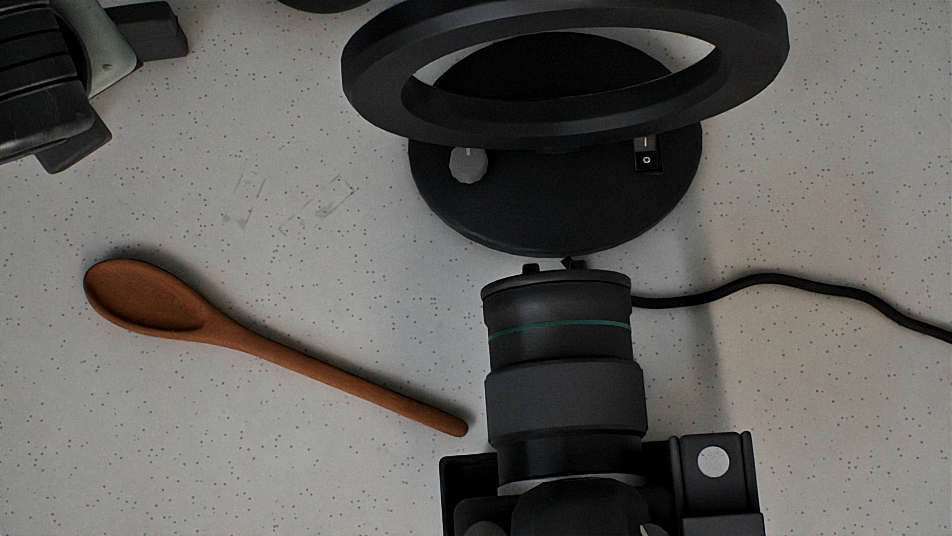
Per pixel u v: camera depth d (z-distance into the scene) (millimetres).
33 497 920
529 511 727
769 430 921
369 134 963
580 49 952
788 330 933
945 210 947
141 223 953
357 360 934
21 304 944
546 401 754
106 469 923
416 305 940
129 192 957
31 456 925
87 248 951
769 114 961
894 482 914
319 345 936
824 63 967
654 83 870
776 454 918
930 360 928
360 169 958
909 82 964
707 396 926
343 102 967
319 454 923
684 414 924
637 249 945
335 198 955
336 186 956
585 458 750
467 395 928
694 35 755
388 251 947
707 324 935
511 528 729
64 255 950
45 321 942
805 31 972
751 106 962
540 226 929
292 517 915
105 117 968
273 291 943
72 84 675
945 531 908
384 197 954
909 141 956
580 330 764
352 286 943
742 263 942
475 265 944
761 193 951
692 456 747
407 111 831
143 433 927
